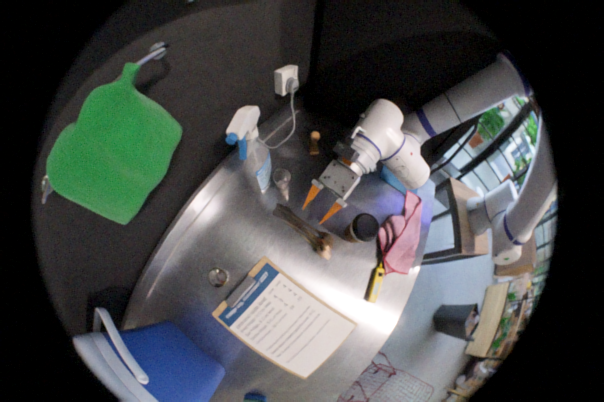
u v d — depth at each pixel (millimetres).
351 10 202
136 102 98
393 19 164
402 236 374
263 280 353
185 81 191
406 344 858
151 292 306
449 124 250
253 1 134
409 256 360
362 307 331
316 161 498
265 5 160
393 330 948
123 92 74
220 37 171
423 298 1049
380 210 439
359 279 362
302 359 269
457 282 1066
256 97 391
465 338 414
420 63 239
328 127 567
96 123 56
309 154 508
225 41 188
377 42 267
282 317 318
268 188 454
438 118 263
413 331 912
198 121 281
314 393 214
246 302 329
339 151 275
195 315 302
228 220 413
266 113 482
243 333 294
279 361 265
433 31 117
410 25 150
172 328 255
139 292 260
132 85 84
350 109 556
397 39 219
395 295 340
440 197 1503
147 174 158
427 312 979
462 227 413
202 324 294
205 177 405
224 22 146
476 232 384
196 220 408
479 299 883
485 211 332
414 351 800
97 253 138
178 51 132
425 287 1094
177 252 367
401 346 857
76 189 56
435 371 555
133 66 66
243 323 306
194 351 232
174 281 333
